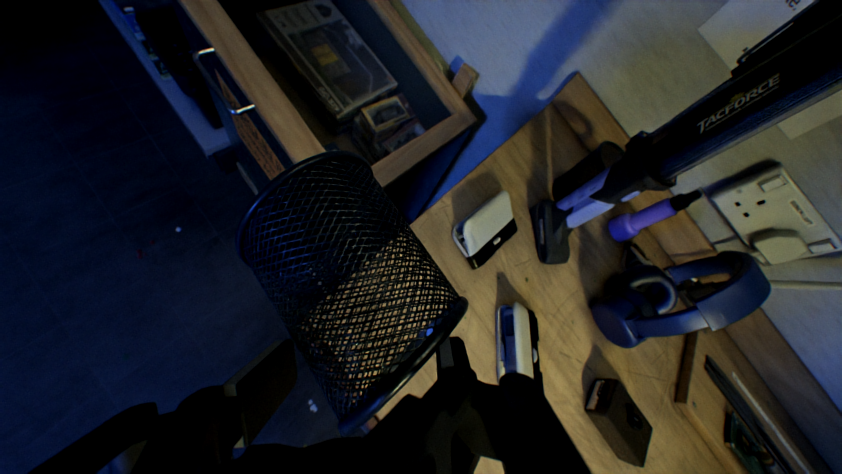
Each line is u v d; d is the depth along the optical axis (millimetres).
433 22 723
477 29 649
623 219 505
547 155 528
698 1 400
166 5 820
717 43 405
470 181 426
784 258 433
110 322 829
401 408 67
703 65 426
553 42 553
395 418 63
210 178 1065
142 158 998
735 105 230
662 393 442
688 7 409
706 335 512
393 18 662
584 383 387
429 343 107
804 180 412
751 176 443
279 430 902
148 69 973
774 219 434
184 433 65
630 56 481
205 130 982
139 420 79
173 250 946
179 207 994
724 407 464
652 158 288
